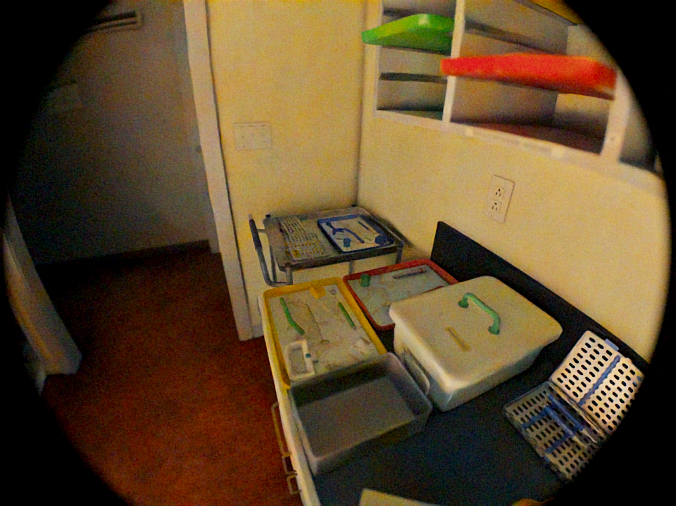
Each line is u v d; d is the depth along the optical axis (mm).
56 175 2053
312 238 1193
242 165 1342
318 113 1353
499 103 505
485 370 483
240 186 1384
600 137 484
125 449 1157
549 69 265
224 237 1455
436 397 542
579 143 358
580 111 510
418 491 423
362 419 534
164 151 2303
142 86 2029
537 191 646
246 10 1057
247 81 1186
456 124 472
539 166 630
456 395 515
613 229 497
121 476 1039
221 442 1246
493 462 456
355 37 1246
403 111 695
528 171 659
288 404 562
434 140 961
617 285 501
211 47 1079
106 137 2090
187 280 2355
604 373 491
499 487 416
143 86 2032
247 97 1216
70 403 1307
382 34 526
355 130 1454
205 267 2533
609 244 508
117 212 2374
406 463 464
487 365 491
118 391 1425
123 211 2389
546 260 651
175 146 2317
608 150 265
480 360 504
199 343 1772
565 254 603
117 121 2071
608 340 498
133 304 2063
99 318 1908
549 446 467
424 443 494
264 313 795
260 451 1222
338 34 1217
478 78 436
